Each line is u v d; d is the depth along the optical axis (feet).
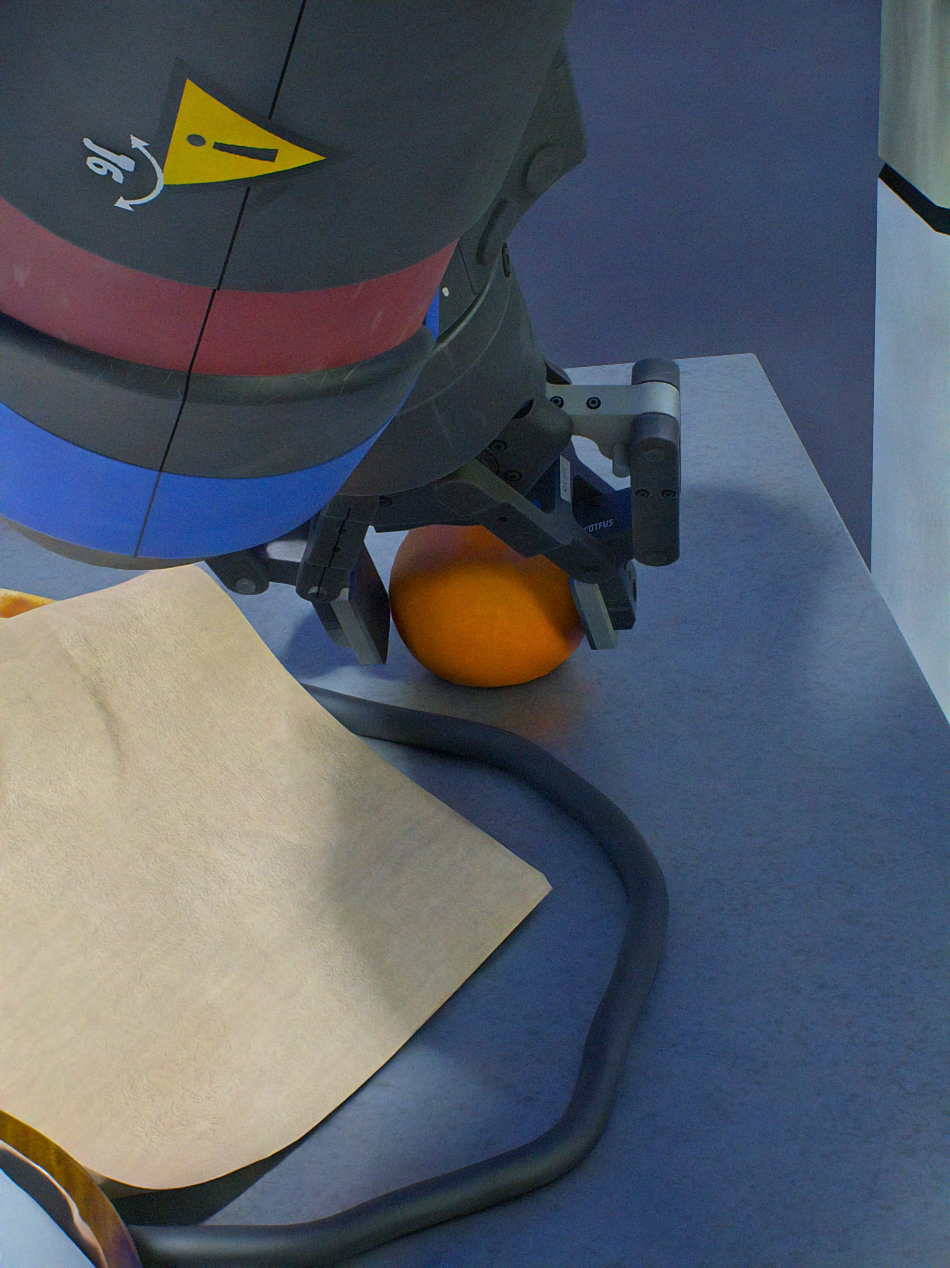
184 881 2.276
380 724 2.719
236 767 2.390
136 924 2.235
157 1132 2.197
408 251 1.457
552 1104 2.246
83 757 2.289
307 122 1.331
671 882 2.507
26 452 1.610
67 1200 1.926
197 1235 2.080
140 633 2.390
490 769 2.683
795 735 2.714
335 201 1.389
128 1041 2.201
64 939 2.204
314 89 1.312
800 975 2.380
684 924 2.451
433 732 2.699
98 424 1.564
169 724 2.364
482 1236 2.114
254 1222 2.138
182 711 2.383
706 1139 2.201
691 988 2.371
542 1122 2.227
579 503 2.664
